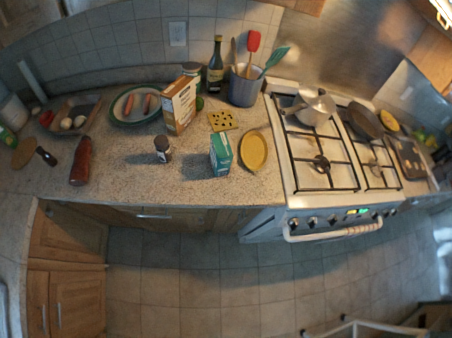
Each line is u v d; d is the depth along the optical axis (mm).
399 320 1008
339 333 1030
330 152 707
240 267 1289
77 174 492
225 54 688
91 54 593
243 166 618
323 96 642
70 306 604
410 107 807
